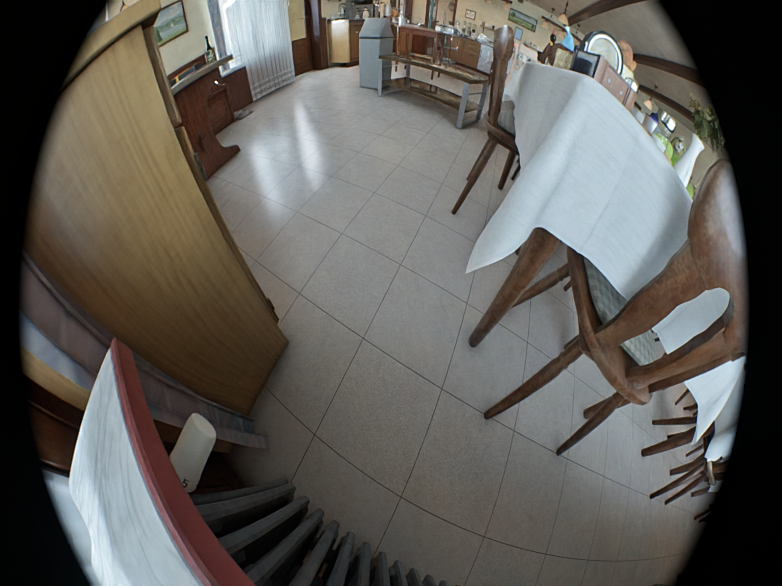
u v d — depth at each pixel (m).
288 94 2.362
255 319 0.537
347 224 1.022
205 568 0.052
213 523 0.146
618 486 0.440
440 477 0.570
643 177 0.118
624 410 0.603
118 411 0.073
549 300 0.884
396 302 0.839
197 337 0.356
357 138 1.485
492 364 0.738
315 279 0.872
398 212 1.076
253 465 0.544
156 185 0.182
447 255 0.961
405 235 1.003
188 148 0.220
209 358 0.404
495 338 0.786
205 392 0.409
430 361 0.740
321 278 0.875
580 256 0.386
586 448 0.560
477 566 0.427
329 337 0.763
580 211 0.214
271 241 0.966
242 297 0.466
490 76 3.266
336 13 2.685
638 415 0.572
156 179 0.178
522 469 0.563
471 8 3.642
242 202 1.123
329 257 0.926
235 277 0.424
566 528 0.429
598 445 0.555
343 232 0.997
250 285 0.481
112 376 0.083
